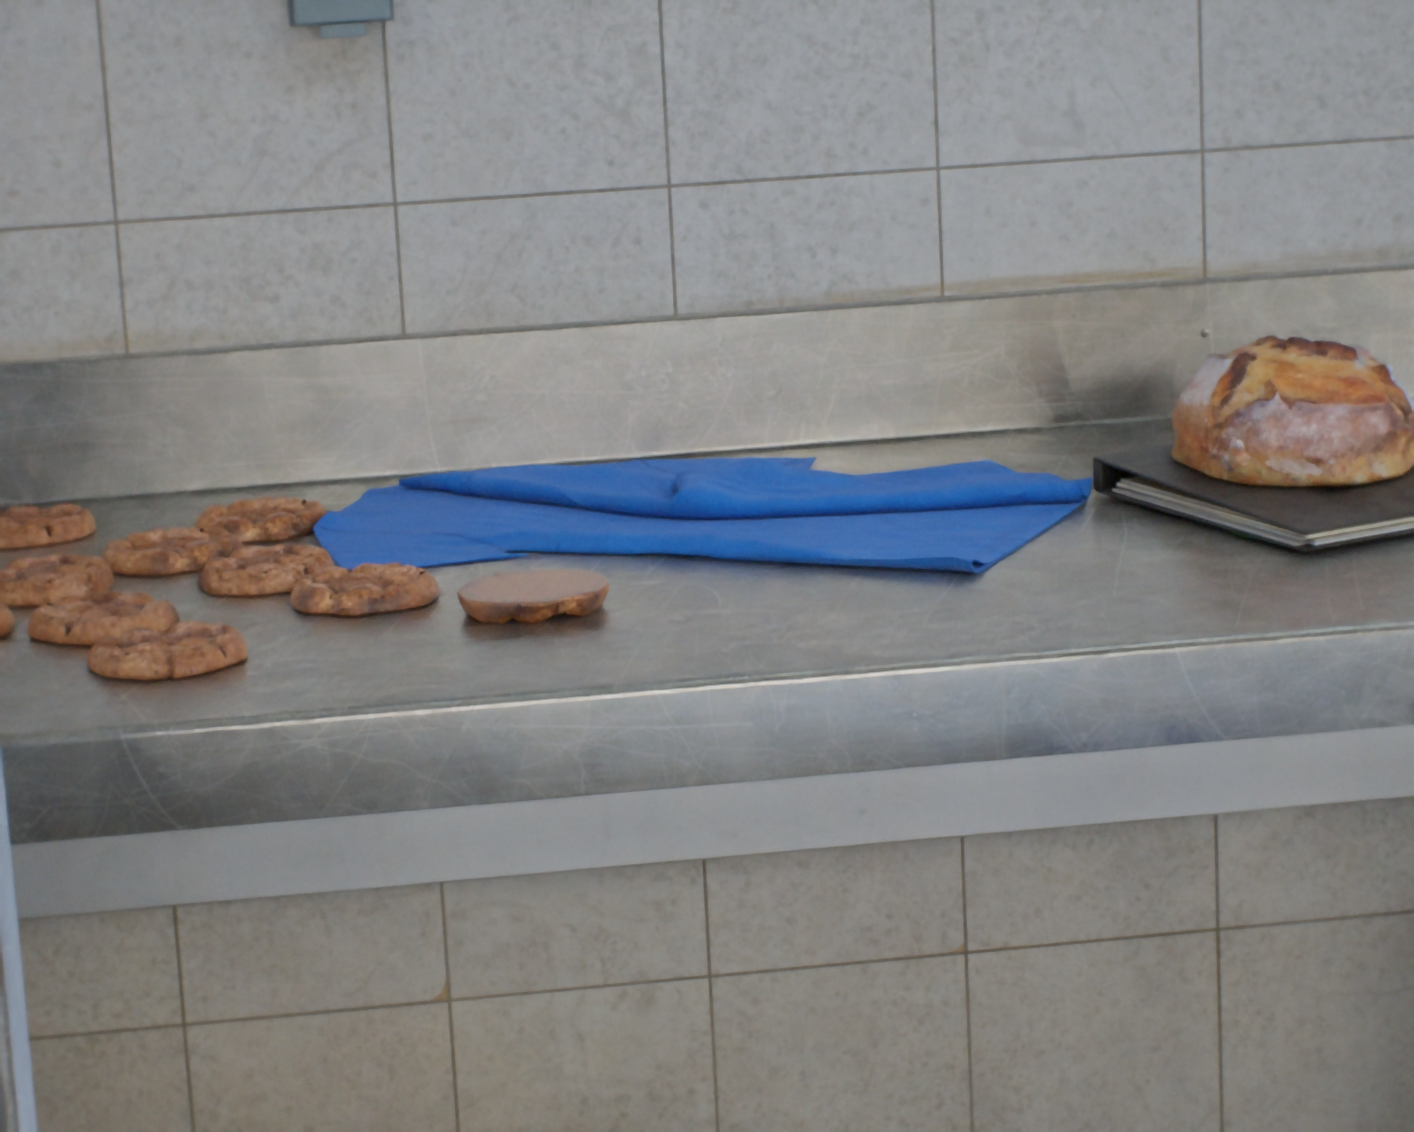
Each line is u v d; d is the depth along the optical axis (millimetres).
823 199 2688
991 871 2815
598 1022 2797
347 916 2753
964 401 2692
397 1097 2788
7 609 2233
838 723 2019
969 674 2024
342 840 2036
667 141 2664
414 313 2664
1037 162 2704
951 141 2692
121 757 1969
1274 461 2348
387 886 2046
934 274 2711
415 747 1990
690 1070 2816
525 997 2785
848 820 2074
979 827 2085
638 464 2635
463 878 2050
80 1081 2752
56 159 2607
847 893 2803
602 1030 2799
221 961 2747
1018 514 2405
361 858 2040
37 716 2027
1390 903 2865
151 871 2025
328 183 2636
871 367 2678
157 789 1975
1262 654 2044
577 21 2636
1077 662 2031
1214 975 2858
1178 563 2254
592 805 2052
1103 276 2726
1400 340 2728
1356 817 2846
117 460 2617
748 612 2184
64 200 2613
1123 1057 2862
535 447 2656
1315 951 2865
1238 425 2360
